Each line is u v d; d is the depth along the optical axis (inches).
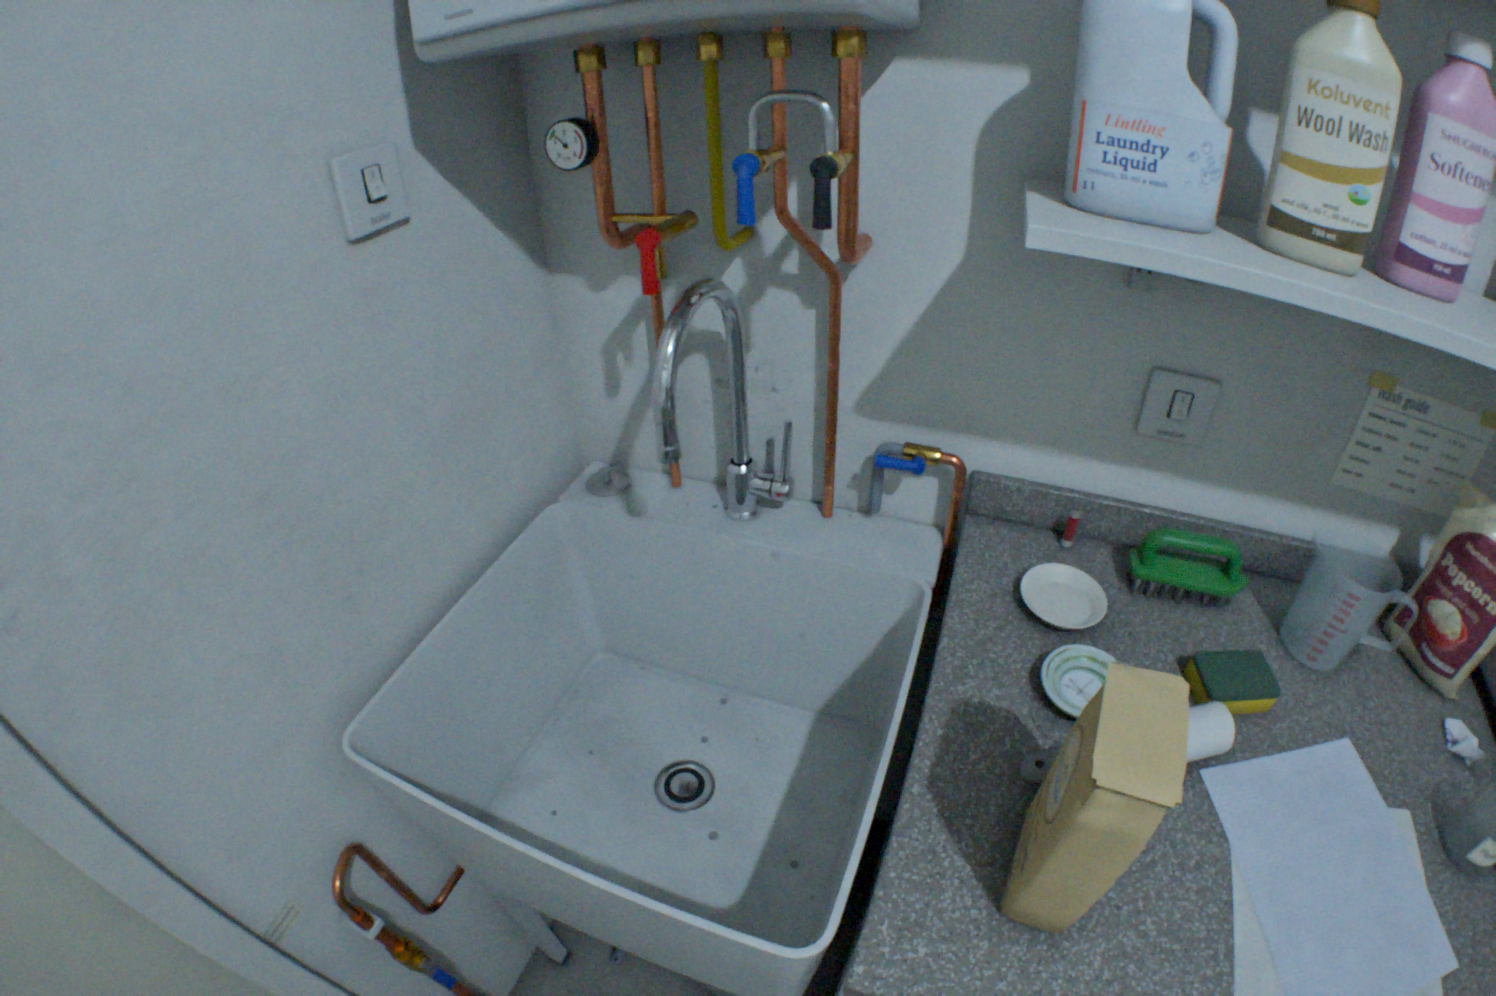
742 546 35.57
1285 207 15.54
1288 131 14.38
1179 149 16.03
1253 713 22.46
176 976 20.73
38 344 12.45
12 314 11.44
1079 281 25.68
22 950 13.57
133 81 12.62
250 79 16.39
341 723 26.92
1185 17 13.63
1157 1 13.72
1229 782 20.18
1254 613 26.77
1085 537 31.94
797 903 31.18
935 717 24.21
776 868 32.83
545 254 34.76
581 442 42.18
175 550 18.30
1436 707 20.56
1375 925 14.31
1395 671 22.65
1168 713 13.95
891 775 51.42
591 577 41.63
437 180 26.13
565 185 31.80
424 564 30.98
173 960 20.72
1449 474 21.73
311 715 25.17
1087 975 15.86
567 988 44.74
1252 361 24.16
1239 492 27.72
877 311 30.16
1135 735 13.60
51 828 13.14
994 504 32.98
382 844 30.08
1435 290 14.72
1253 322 23.24
